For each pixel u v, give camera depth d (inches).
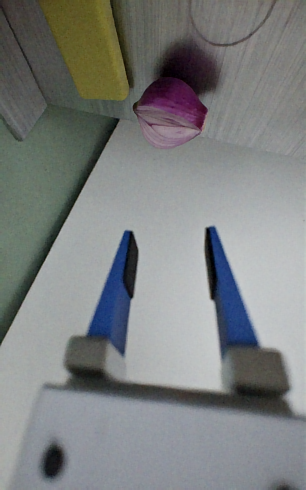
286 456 1.99
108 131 24.62
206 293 16.19
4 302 17.16
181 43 8.40
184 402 2.42
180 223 18.38
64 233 19.06
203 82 9.37
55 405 2.62
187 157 20.73
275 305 15.45
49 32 9.92
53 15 8.38
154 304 16.26
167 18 7.87
